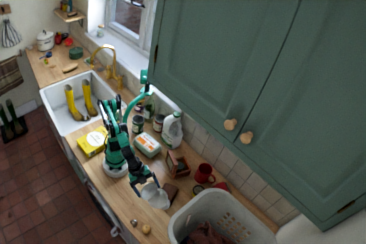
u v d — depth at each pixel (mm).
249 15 452
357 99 337
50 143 2136
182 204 1067
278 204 996
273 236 767
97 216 1729
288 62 433
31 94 2269
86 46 1938
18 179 1712
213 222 992
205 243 810
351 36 296
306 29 365
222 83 605
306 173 508
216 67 596
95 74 1710
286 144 527
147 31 1507
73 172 1976
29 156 1941
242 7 454
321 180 476
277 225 1053
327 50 352
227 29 515
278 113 514
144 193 762
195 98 708
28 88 2182
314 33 355
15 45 1712
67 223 1593
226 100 626
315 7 324
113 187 1054
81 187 1887
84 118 1658
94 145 1157
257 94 532
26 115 2314
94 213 1741
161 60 751
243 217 854
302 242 603
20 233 1356
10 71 1767
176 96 774
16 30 1574
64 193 1793
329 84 380
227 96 617
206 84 651
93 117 1690
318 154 462
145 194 758
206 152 1256
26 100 2251
